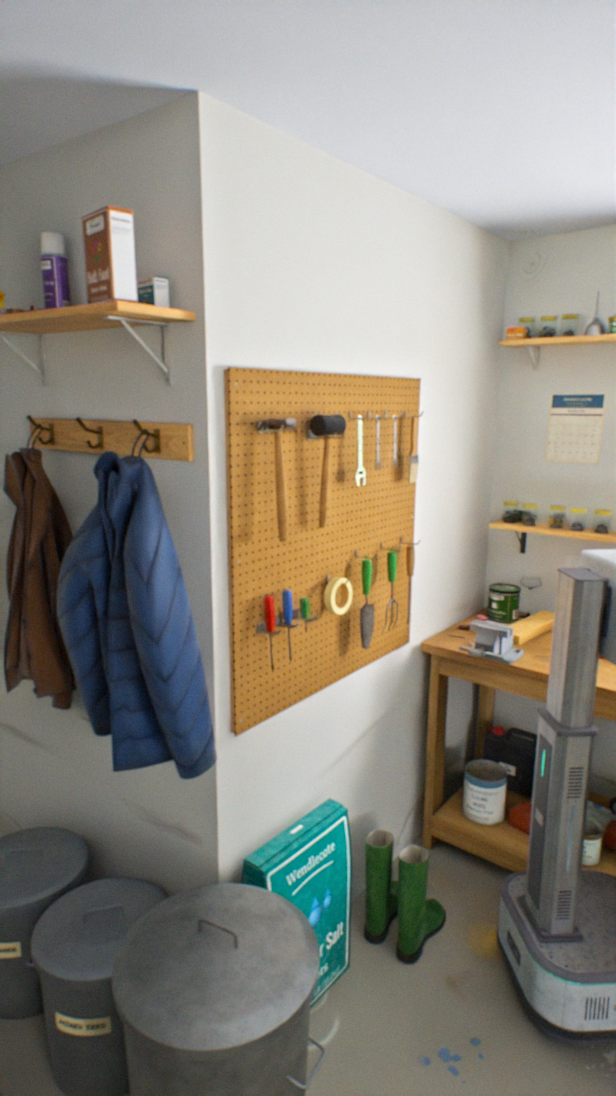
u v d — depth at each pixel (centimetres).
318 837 202.4
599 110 156.9
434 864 273.3
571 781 191.2
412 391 231.1
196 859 194.6
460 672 258.7
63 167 178.9
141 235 165.6
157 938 156.0
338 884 211.2
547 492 287.4
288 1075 145.0
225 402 165.3
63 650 205.0
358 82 142.9
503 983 218.9
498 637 240.0
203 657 178.1
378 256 208.4
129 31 124.6
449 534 274.8
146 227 164.1
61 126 167.5
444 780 305.5
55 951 177.7
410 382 229.2
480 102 152.3
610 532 270.7
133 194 164.8
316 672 209.1
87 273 151.1
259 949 152.3
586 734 188.1
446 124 164.0
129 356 175.8
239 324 166.1
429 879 264.8
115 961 153.0
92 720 188.2
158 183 159.2
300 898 196.6
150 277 157.3
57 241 177.4
